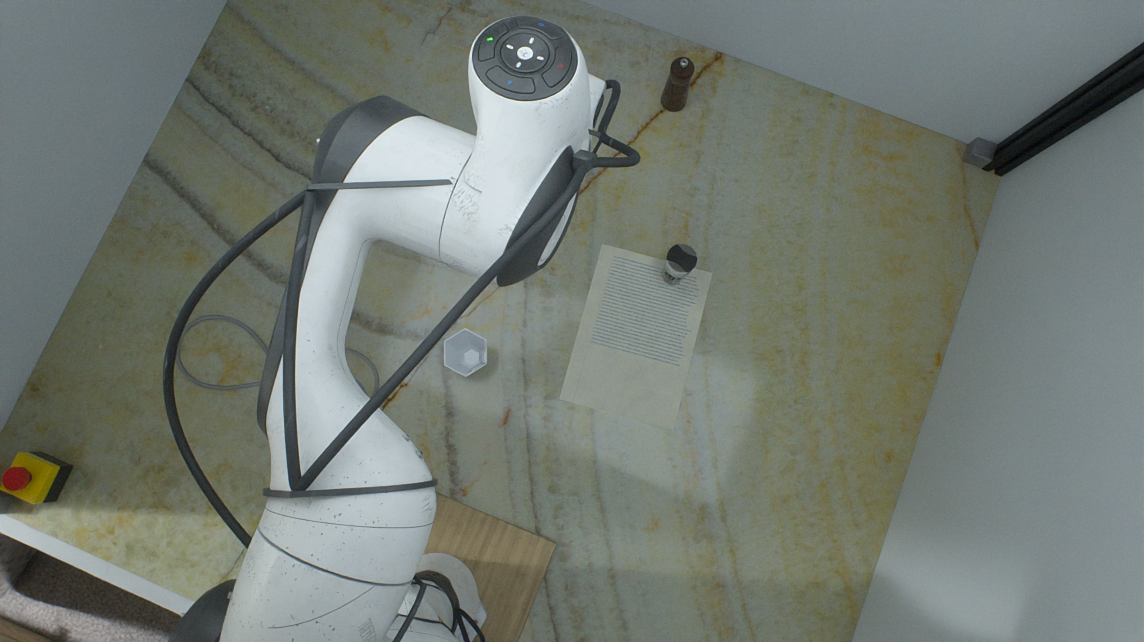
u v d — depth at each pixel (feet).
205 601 1.683
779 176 4.219
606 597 3.837
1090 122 3.462
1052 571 2.538
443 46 4.365
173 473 3.955
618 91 1.927
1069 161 3.517
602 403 4.005
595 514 3.908
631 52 4.353
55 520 3.916
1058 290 3.185
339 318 1.606
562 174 1.565
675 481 3.935
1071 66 3.342
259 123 4.290
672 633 3.805
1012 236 3.797
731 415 3.992
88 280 4.137
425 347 1.428
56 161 3.667
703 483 3.932
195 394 4.026
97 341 4.078
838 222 4.171
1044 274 3.348
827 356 4.043
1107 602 2.245
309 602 1.354
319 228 1.553
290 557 1.370
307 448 1.427
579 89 1.497
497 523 3.872
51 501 3.889
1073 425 2.735
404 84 4.326
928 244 4.147
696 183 4.214
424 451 3.968
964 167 4.223
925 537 3.476
